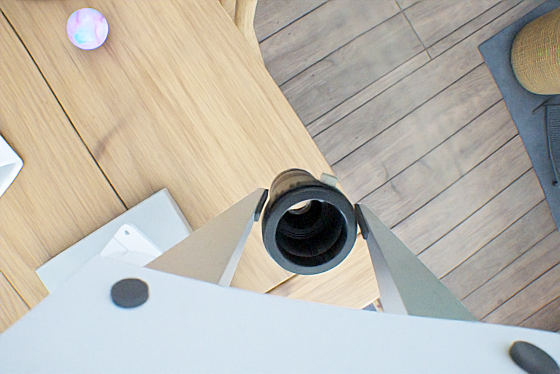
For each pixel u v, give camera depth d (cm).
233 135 27.4
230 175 28.0
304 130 27.5
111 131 27.1
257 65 26.5
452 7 95.7
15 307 29.7
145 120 27.0
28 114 26.6
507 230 109.0
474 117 101.9
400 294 8.1
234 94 26.9
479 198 106.6
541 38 83.6
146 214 26.7
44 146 27.1
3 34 25.3
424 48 98.0
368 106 100.8
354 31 96.9
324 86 99.6
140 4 25.4
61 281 27.6
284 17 95.9
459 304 7.7
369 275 29.7
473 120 102.1
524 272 112.2
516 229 109.0
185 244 9.4
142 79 26.5
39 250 28.7
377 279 10.3
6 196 27.7
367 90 100.0
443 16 96.2
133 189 28.0
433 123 102.0
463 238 108.9
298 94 99.9
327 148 102.7
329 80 99.3
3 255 28.7
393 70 99.1
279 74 98.8
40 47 25.6
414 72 99.2
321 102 100.4
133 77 26.4
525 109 101.2
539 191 106.8
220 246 9.6
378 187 105.6
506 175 105.5
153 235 27.0
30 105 26.4
